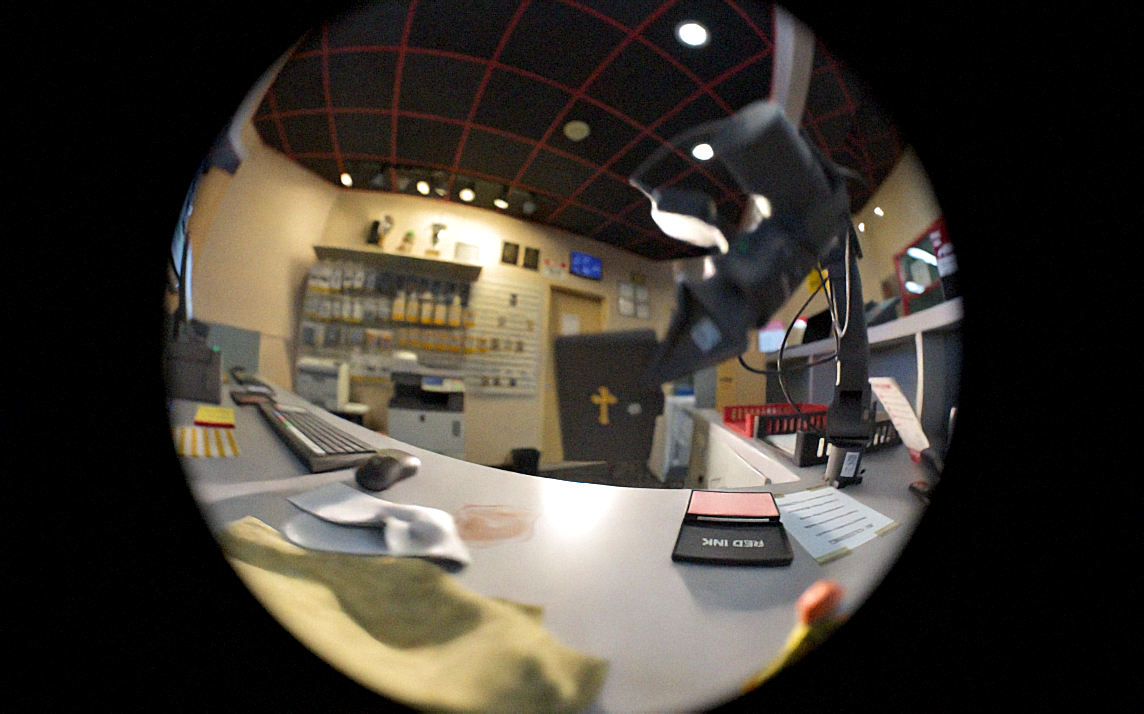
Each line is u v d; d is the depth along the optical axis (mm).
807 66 458
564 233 3349
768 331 3843
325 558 90
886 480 146
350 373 1967
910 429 140
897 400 165
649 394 202
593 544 205
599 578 154
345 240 2101
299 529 114
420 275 2474
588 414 215
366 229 2217
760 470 422
